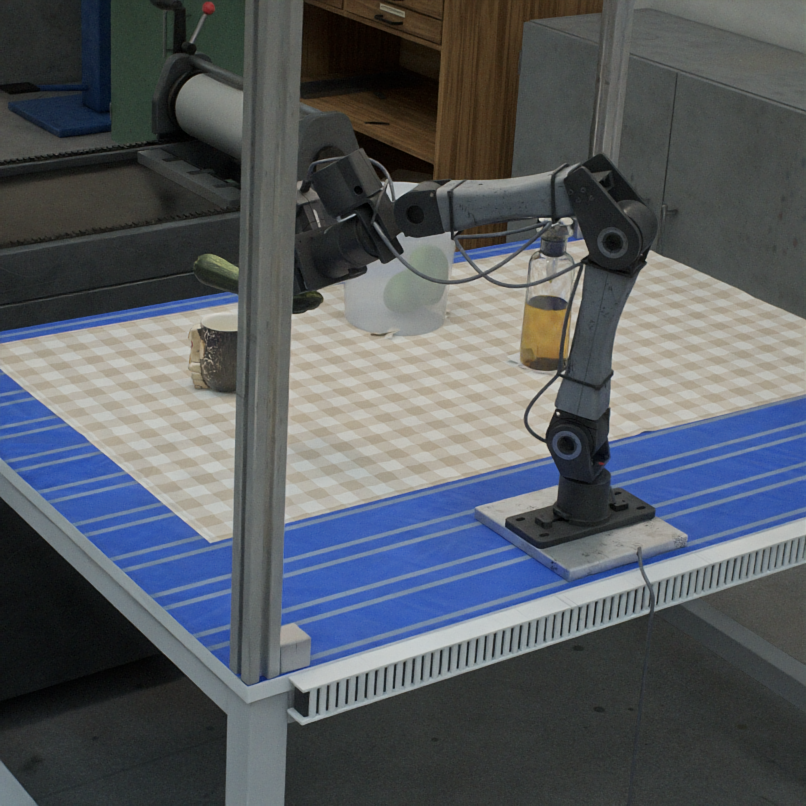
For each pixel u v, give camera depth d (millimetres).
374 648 2120
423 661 2132
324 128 3295
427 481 2513
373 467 2543
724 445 2674
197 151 3679
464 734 3436
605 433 2357
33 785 3222
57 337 2901
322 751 3362
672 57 4446
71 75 7493
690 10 4846
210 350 2704
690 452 2646
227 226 3261
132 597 2263
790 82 4283
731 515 2473
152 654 3487
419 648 2129
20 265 3051
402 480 2512
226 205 3341
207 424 2640
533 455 2606
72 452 2536
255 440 1921
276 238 1859
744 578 2405
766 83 4261
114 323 2969
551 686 3602
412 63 5803
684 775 3356
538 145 4769
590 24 4728
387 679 2107
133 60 6330
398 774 3310
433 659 2138
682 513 2470
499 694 3566
